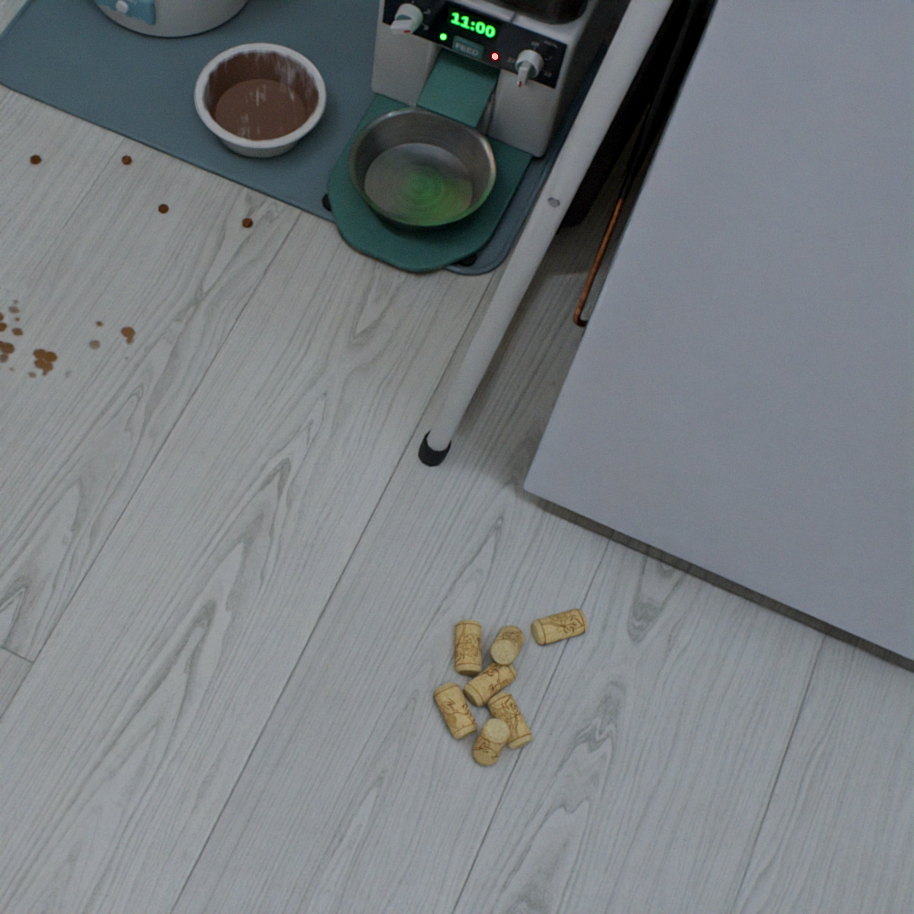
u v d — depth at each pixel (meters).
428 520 1.225
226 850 1.099
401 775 1.128
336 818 1.112
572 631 1.166
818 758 1.143
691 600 1.199
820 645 1.185
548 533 1.222
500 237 1.352
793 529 1.062
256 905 1.082
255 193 1.370
